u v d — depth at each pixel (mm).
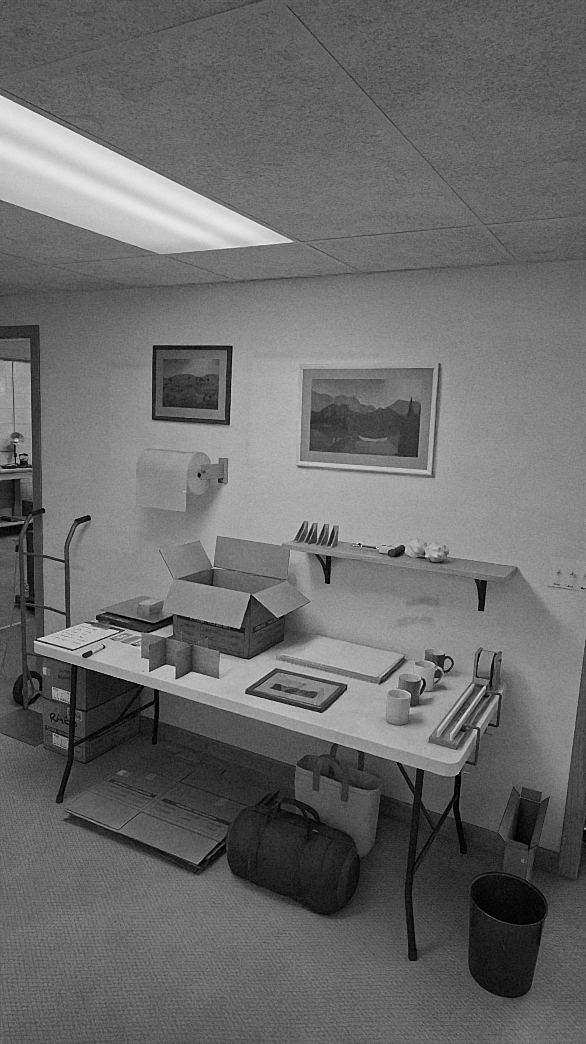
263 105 1274
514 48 1041
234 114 1319
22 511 9341
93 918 2321
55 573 3865
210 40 1057
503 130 1338
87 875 2531
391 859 2697
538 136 1359
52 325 3640
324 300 2851
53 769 3247
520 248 2248
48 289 3494
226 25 1013
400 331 2706
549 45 1029
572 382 2421
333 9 961
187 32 1032
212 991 2052
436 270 2608
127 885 2487
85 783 3140
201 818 2804
